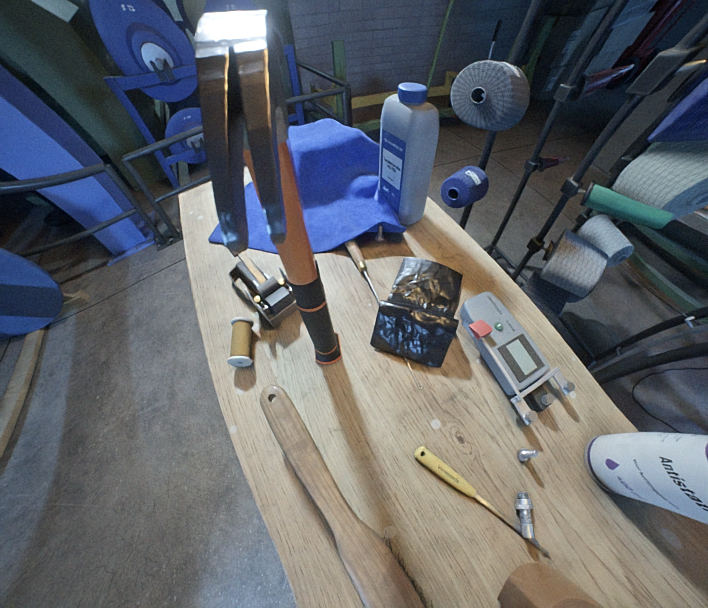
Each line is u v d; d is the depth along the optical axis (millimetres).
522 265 829
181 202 546
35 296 1116
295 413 264
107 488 888
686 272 1416
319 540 246
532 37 2706
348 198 517
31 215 1878
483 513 254
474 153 2081
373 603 179
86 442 976
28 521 851
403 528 251
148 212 1799
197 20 1800
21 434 1000
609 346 1170
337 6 1766
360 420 315
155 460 950
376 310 392
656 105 1644
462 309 370
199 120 1692
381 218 486
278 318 374
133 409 1058
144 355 1200
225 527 835
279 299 352
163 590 742
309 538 247
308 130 511
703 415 986
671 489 193
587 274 622
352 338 370
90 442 976
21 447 974
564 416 303
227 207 83
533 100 2986
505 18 2403
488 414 313
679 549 233
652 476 202
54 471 922
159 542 802
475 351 356
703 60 355
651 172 538
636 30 2750
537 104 2909
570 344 1188
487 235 1565
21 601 763
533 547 232
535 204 1738
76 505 863
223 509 869
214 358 357
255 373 346
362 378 342
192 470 939
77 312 1341
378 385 337
